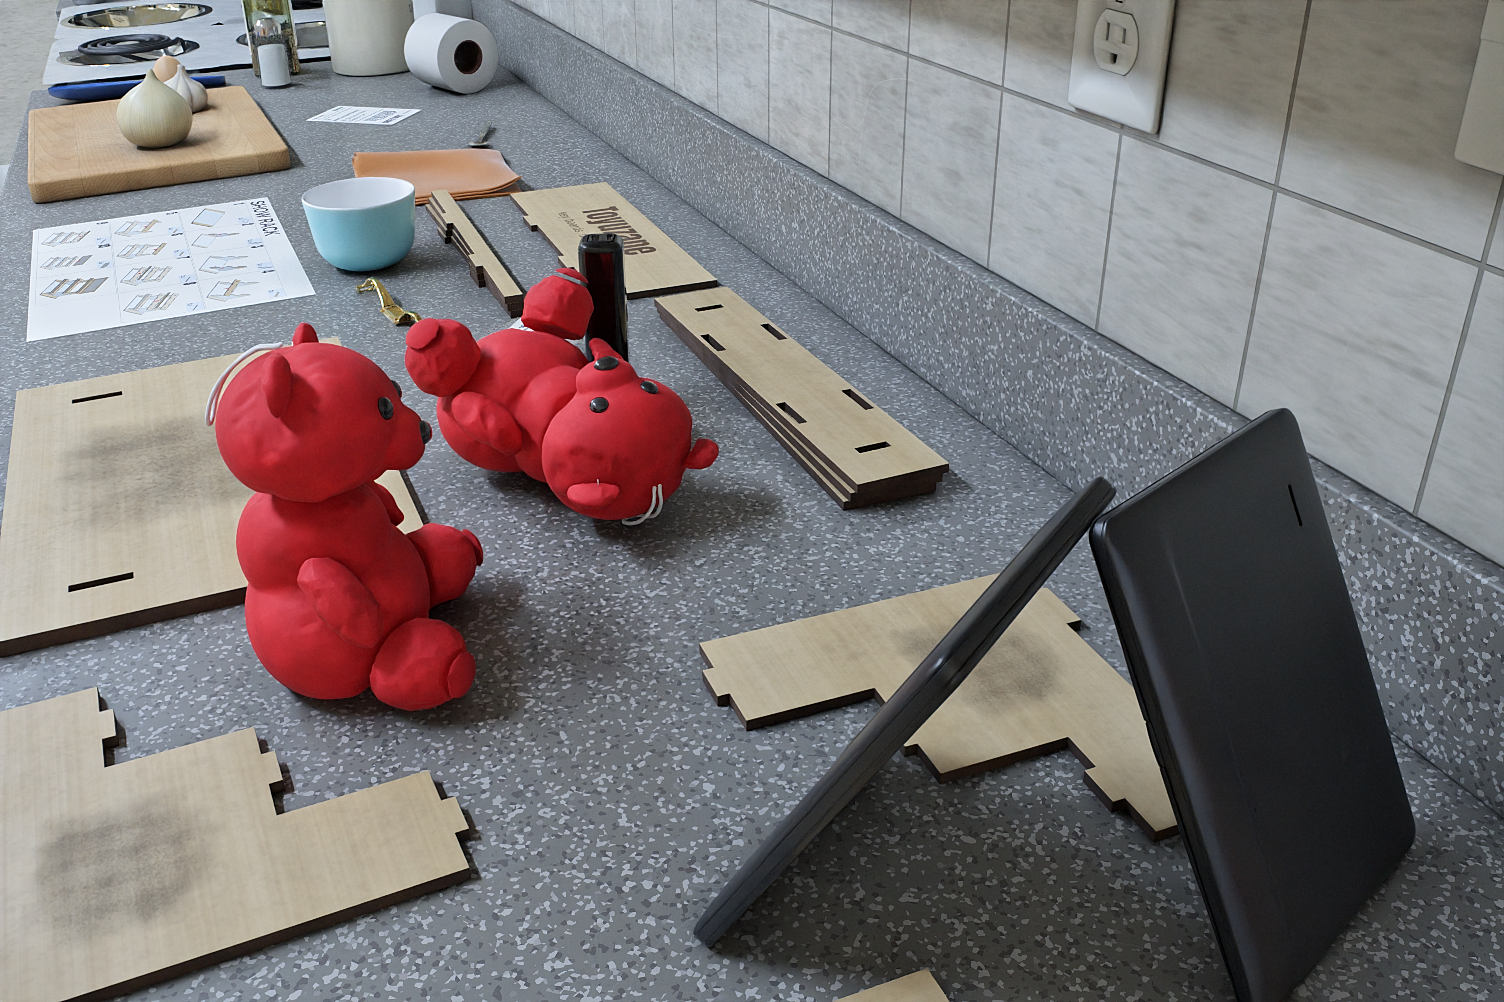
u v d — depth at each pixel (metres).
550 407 0.694
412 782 0.516
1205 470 0.426
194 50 1.906
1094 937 0.452
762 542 0.685
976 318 0.786
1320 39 0.520
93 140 1.371
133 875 0.472
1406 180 0.496
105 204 1.238
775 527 0.699
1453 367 0.494
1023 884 0.475
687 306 0.934
